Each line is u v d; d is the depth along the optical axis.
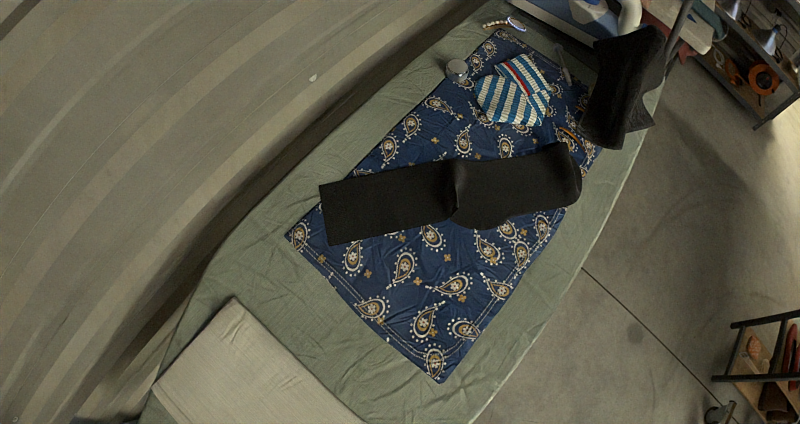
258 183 0.539
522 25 0.543
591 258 1.276
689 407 1.026
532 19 0.552
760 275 1.204
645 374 1.101
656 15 0.831
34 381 0.313
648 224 1.321
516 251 0.416
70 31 0.177
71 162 0.243
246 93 0.388
